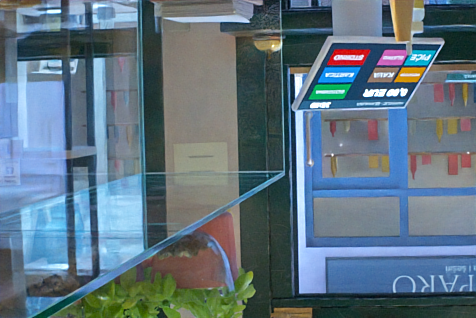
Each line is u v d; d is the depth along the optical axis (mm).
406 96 2798
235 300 1914
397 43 2622
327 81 2626
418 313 3058
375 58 2632
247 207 3080
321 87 2635
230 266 1916
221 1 2450
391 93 2763
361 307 3076
